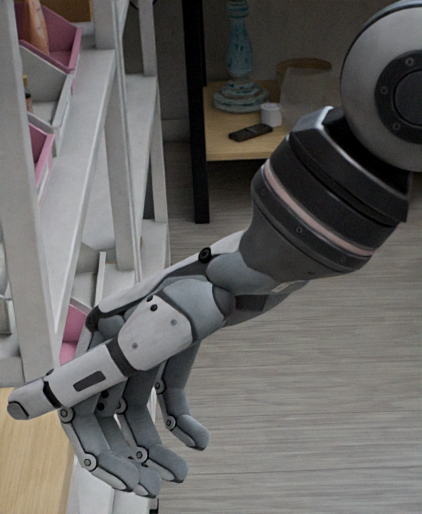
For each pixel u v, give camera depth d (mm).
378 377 2666
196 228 3296
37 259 1050
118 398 596
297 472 2416
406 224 3246
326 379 2672
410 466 2408
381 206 491
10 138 984
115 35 1801
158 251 2900
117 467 569
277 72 3398
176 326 530
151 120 2586
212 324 531
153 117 2855
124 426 608
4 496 919
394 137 473
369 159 496
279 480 2400
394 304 2912
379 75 463
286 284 543
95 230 2162
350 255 511
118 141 1897
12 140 985
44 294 1072
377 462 2425
